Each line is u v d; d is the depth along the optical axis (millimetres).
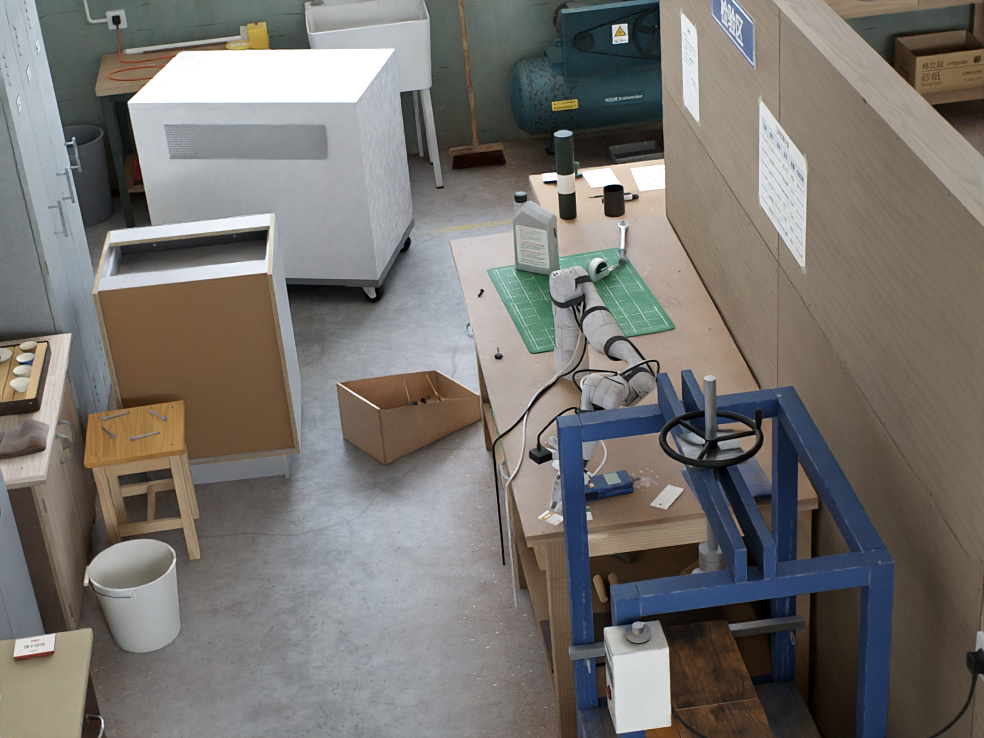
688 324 5105
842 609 4221
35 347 5413
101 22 8107
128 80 7801
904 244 3382
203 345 5798
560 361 4871
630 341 4595
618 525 4240
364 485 5983
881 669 3423
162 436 5526
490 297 5375
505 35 8349
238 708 5000
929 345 3313
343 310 7172
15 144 5367
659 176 6178
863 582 3309
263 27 8000
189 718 4981
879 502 3786
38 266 5576
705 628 4126
